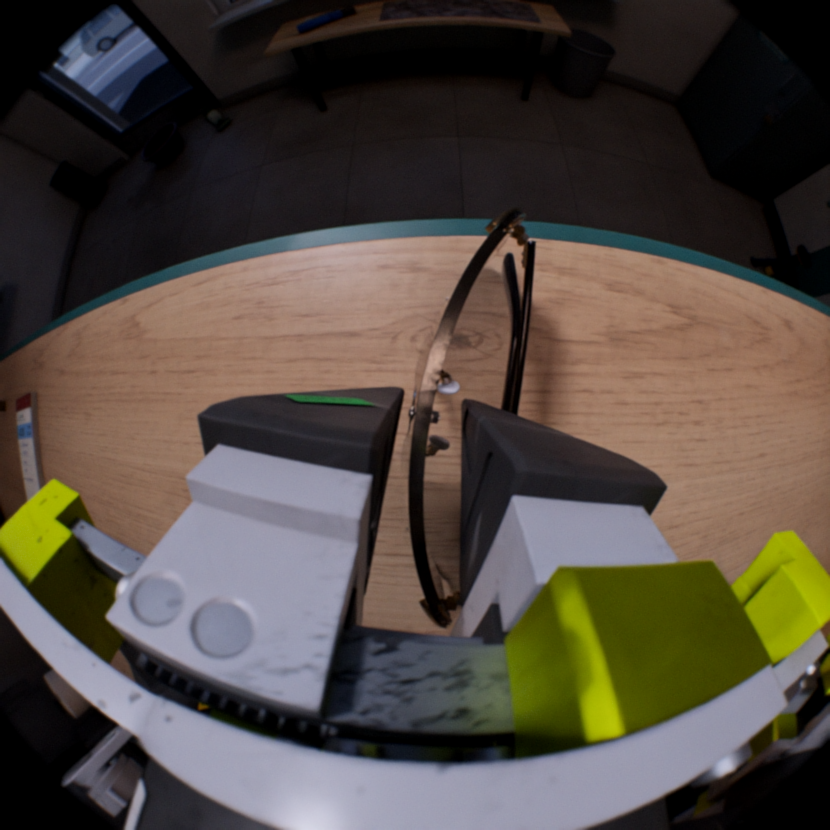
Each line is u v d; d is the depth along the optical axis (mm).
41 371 167
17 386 176
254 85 982
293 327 142
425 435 74
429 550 142
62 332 161
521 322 106
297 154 1058
